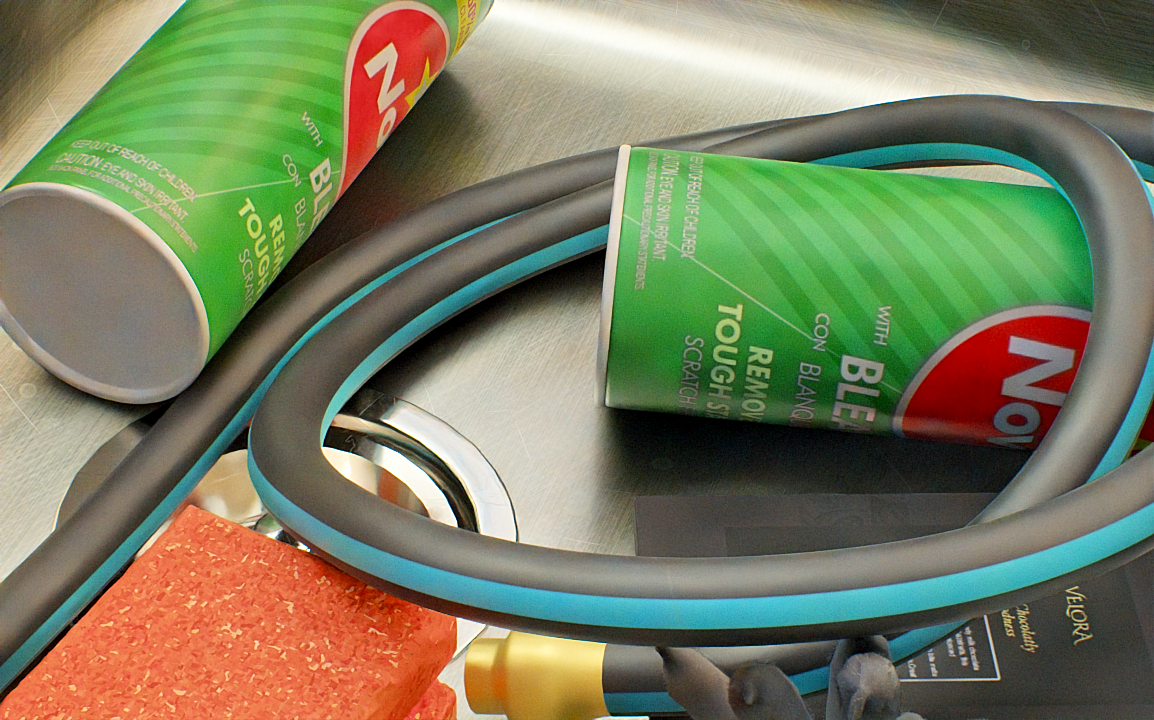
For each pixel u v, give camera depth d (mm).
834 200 602
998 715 555
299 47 648
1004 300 591
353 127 658
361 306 641
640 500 607
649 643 487
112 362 629
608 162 692
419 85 694
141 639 517
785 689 492
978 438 613
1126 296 556
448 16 701
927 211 601
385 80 671
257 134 626
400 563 507
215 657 514
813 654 529
